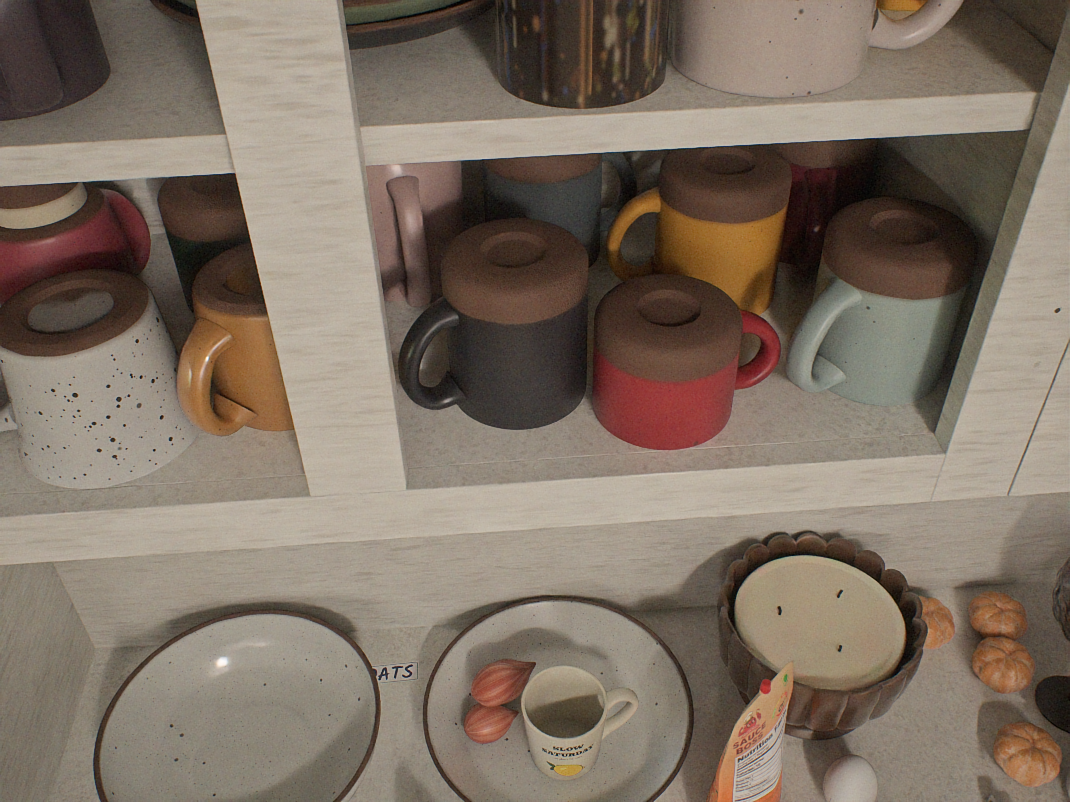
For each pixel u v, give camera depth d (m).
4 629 0.911
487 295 0.540
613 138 0.458
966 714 1.025
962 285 0.563
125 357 0.544
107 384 0.543
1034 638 1.094
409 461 0.582
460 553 1.053
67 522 0.561
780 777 0.913
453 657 1.050
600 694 0.958
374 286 0.475
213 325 0.556
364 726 0.994
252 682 1.060
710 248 0.636
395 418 0.529
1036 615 1.117
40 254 0.621
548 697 0.993
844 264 0.567
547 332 0.557
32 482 0.576
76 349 0.528
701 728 1.021
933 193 0.638
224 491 0.567
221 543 0.580
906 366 0.587
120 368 0.544
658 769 0.957
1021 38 0.506
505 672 0.994
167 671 1.031
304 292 0.475
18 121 0.461
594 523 0.591
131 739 0.985
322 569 1.055
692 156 0.646
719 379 0.559
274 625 1.061
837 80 0.458
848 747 1.001
